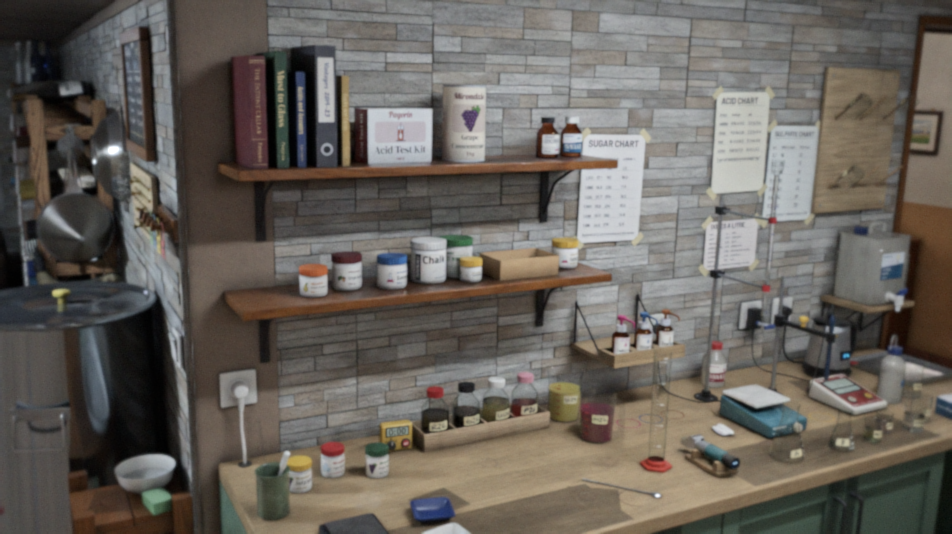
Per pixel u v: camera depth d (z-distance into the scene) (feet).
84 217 9.593
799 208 9.009
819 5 8.603
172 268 6.782
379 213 6.843
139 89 7.220
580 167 6.842
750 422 7.366
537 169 6.659
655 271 8.295
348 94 5.968
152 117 6.967
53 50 20.241
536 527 5.711
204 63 5.994
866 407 7.808
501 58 7.075
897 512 7.310
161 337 7.832
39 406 6.865
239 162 6.020
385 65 6.632
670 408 7.872
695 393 8.233
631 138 7.820
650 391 8.301
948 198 18.202
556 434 7.237
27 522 7.077
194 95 6.005
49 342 6.778
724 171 8.422
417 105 6.817
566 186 7.626
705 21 7.974
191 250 6.203
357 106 6.593
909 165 18.940
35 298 7.565
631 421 7.549
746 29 8.222
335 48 5.809
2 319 6.913
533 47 7.193
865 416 7.771
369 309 6.964
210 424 6.521
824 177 9.031
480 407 7.660
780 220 8.913
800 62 8.629
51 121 11.720
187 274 6.223
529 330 7.743
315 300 6.131
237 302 6.034
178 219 6.141
